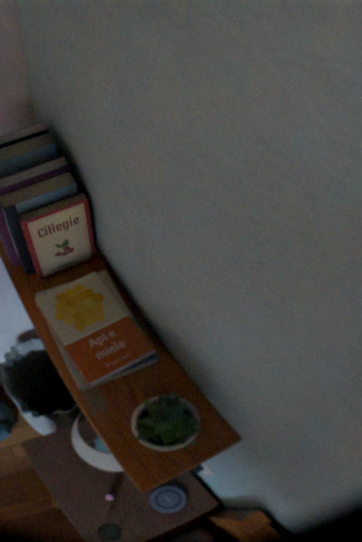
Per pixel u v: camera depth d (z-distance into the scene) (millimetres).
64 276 722
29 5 699
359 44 199
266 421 381
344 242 237
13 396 1043
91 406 512
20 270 726
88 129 601
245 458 474
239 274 355
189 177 388
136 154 478
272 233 300
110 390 538
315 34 223
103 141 561
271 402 361
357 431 243
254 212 314
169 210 445
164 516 663
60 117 713
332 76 220
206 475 728
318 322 272
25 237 646
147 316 638
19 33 805
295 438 333
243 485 527
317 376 283
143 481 400
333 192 238
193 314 471
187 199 403
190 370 547
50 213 644
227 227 353
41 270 699
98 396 527
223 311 401
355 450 246
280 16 243
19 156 688
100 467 683
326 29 216
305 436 315
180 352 557
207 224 382
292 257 285
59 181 669
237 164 318
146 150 452
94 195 673
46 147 708
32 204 643
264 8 252
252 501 518
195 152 367
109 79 486
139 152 470
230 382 436
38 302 634
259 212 308
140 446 454
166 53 365
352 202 226
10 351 1294
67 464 807
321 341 272
